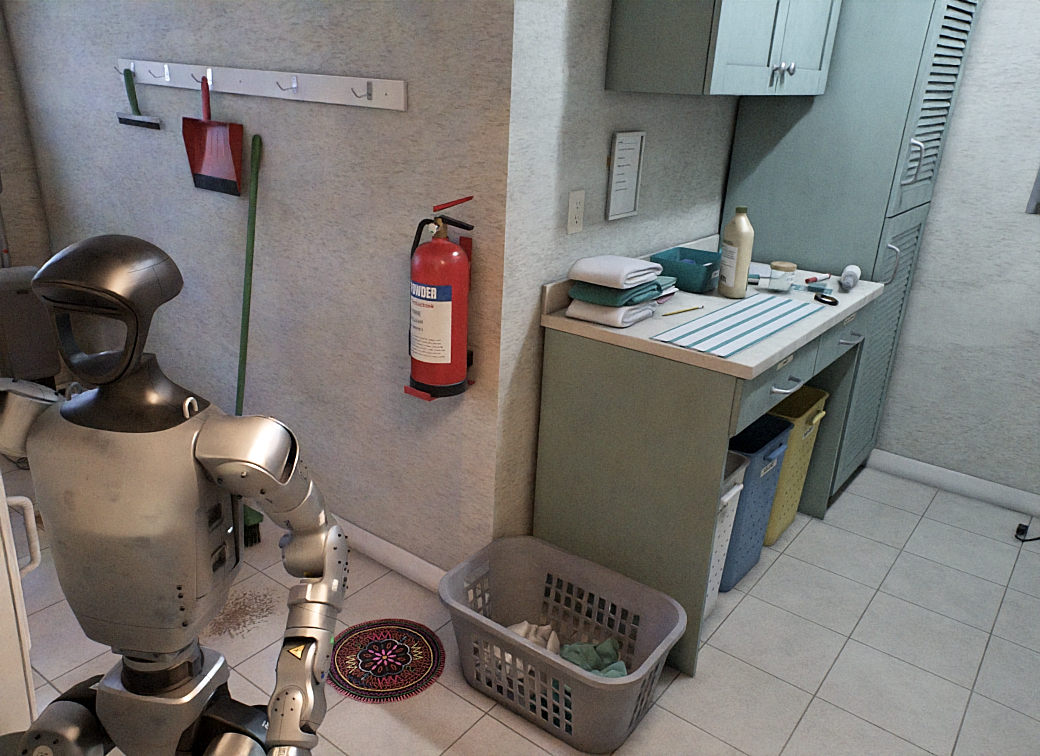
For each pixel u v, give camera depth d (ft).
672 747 6.388
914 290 10.365
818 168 8.911
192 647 3.372
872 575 8.761
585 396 7.063
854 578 8.689
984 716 6.936
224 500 3.123
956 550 9.330
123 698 3.293
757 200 9.400
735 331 6.823
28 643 5.650
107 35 9.196
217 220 8.833
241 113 8.112
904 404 10.784
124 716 3.293
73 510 2.915
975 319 10.038
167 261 2.882
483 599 7.274
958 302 10.102
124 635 3.132
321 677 3.132
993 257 9.766
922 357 10.506
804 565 8.870
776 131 9.084
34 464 2.964
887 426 10.987
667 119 8.115
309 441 8.833
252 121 8.039
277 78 7.574
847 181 8.765
